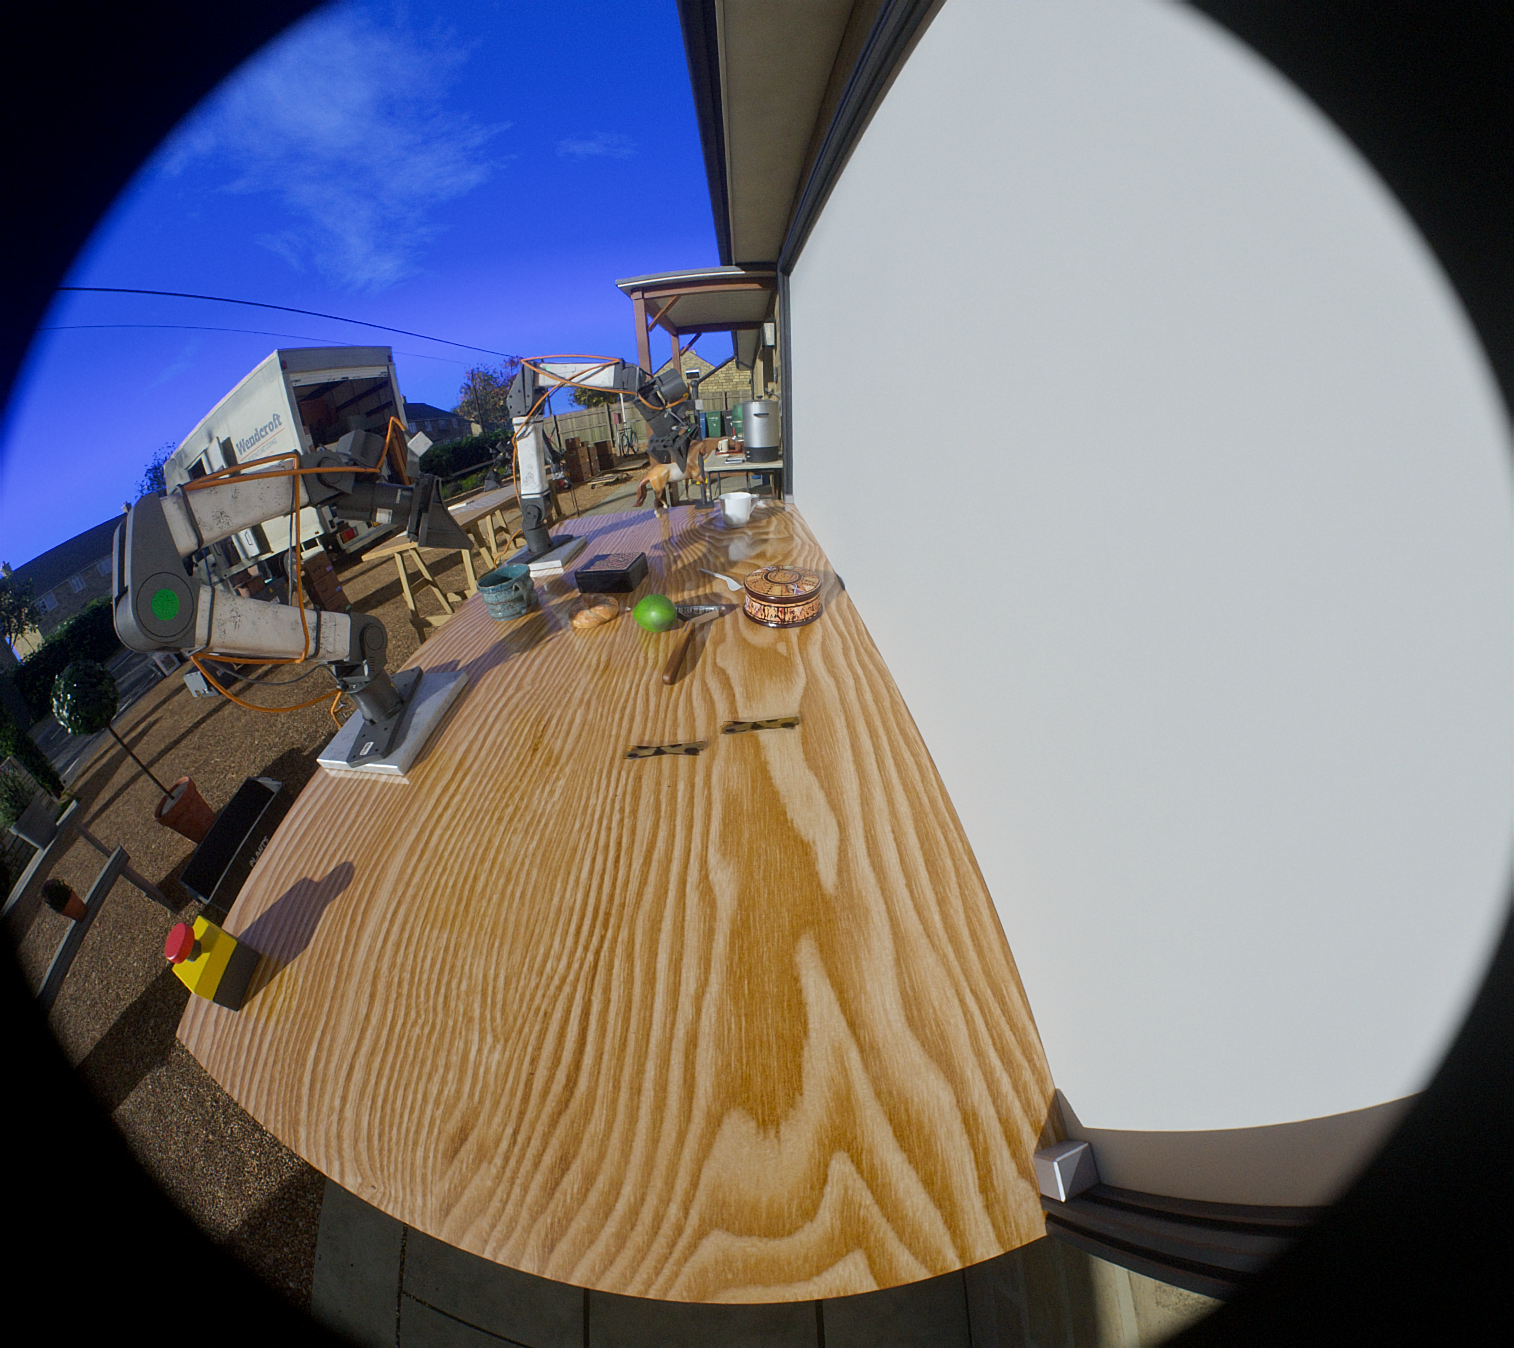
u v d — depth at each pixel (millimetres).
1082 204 77
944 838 298
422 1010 170
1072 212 85
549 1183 95
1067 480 163
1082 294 108
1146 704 129
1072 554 170
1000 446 214
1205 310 56
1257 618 73
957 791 316
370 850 272
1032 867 205
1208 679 96
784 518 1054
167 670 2116
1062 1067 128
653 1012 199
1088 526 155
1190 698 105
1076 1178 64
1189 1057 59
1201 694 99
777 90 503
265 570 3440
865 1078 160
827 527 769
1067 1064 125
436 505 420
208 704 1609
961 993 195
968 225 159
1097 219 75
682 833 318
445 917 236
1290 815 56
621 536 1000
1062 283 116
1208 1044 54
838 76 392
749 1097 155
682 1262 65
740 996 210
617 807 339
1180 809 105
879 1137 127
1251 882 65
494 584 667
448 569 3335
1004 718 248
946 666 334
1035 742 213
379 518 372
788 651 531
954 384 249
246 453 2356
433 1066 139
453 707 455
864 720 420
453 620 670
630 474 6921
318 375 2528
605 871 287
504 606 626
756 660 517
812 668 499
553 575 809
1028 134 72
